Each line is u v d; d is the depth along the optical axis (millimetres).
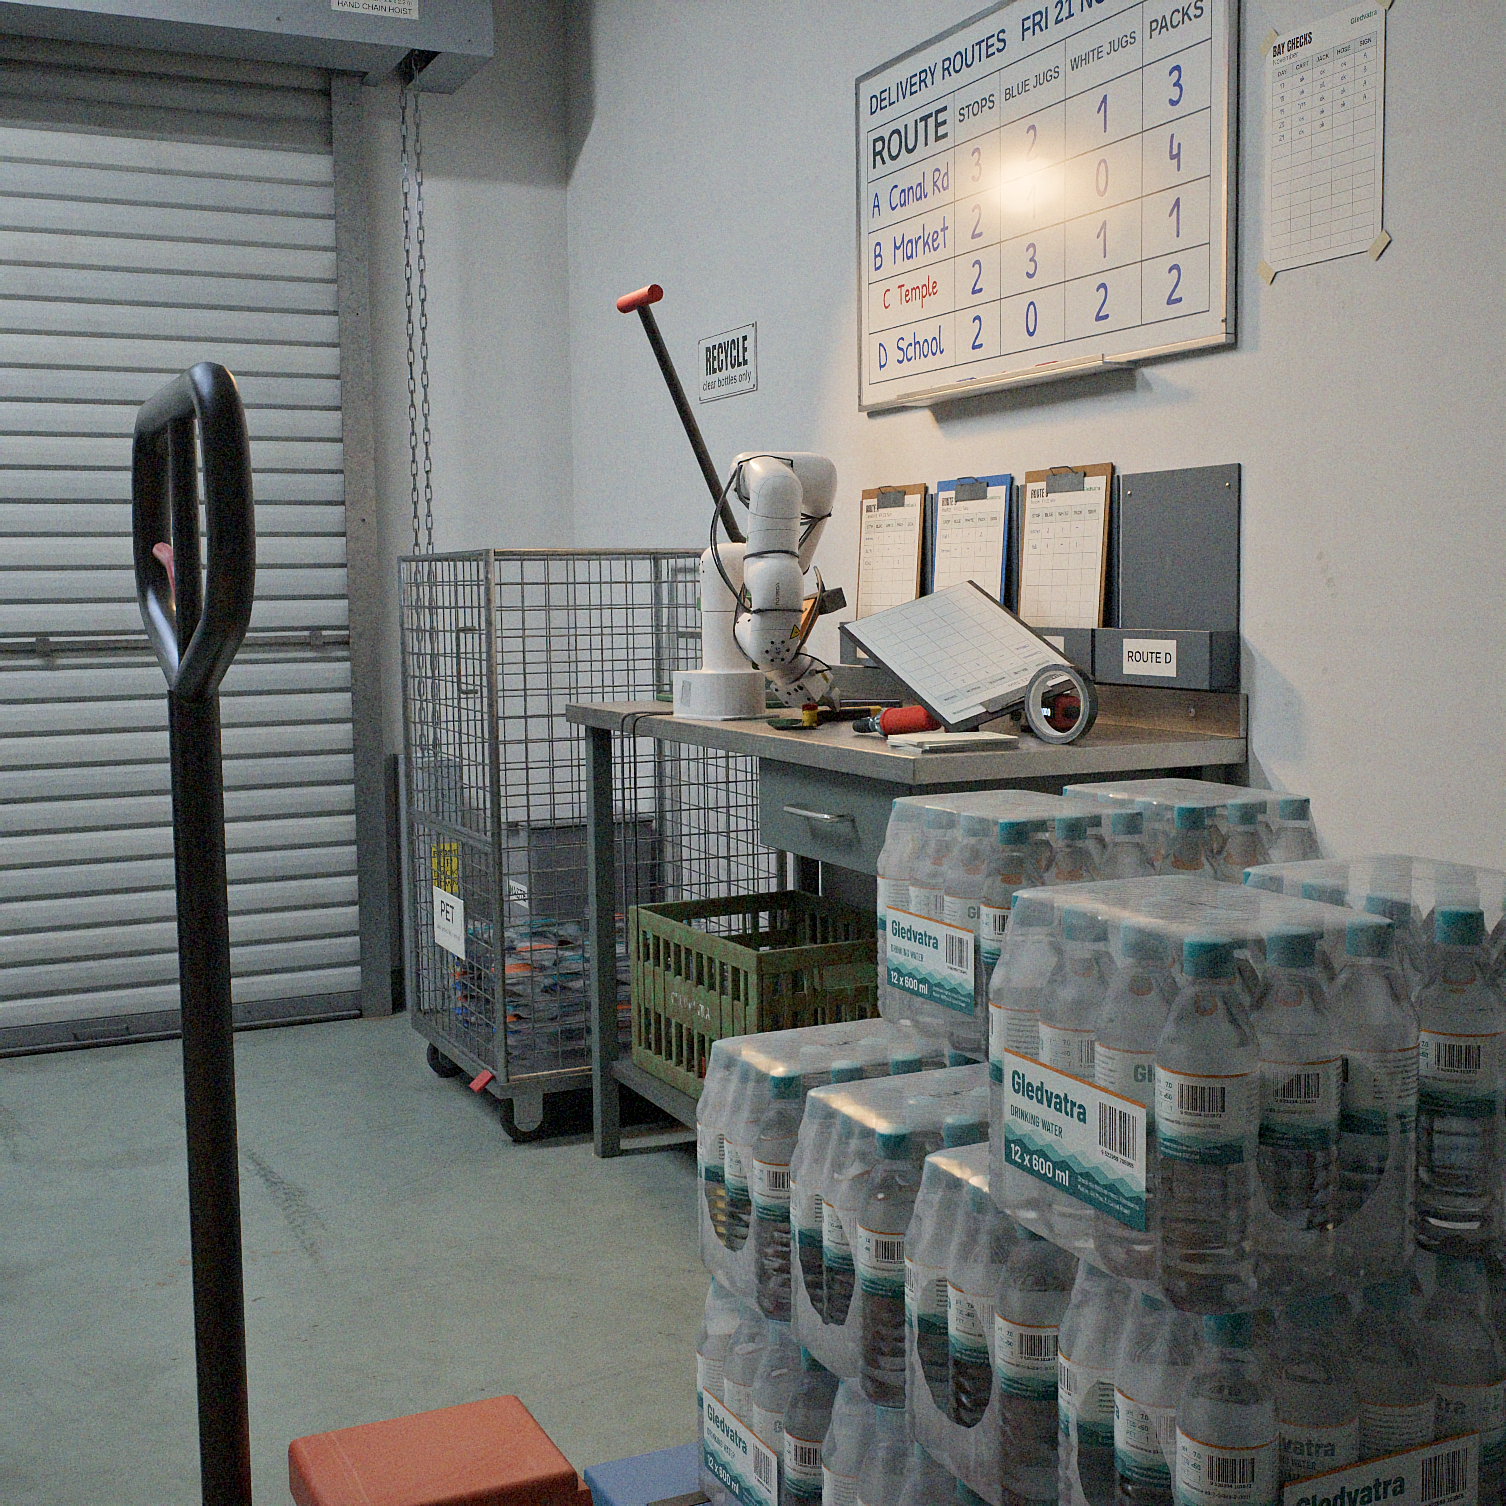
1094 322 2738
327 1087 4014
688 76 4067
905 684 2562
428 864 4474
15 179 4194
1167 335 2585
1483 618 2119
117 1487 2228
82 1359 2603
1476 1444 1221
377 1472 1322
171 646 1273
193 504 1222
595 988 3465
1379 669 2271
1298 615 2397
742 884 4027
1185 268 2543
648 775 4497
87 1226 3151
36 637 4297
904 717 2545
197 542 1225
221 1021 1248
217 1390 1265
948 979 1792
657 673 4280
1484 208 2088
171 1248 3039
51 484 4276
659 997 3334
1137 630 2624
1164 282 2585
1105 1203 1204
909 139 3194
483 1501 1291
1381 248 2229
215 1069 1247
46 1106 3895
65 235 4258
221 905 1244
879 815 2427
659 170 4242
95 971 4400
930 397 3087
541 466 4837
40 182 4217
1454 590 2156
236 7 4082
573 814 4224
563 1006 3750
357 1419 2402
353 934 4670
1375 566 2269
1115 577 2741
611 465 4617
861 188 3358
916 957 1845
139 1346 2645
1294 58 2348
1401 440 2219
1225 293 2465
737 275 3891
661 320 4277
